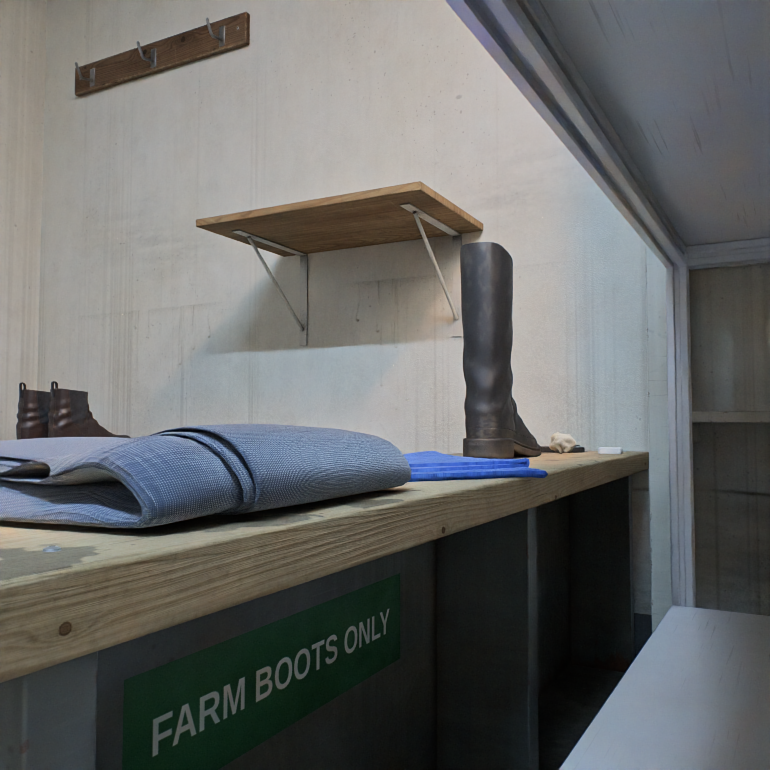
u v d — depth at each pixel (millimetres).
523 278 1750
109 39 2470
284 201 2094
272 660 656
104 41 2481
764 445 1494
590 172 728
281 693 667
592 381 1662
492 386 1177
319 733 720
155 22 2371
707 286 1558
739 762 609
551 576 1451
